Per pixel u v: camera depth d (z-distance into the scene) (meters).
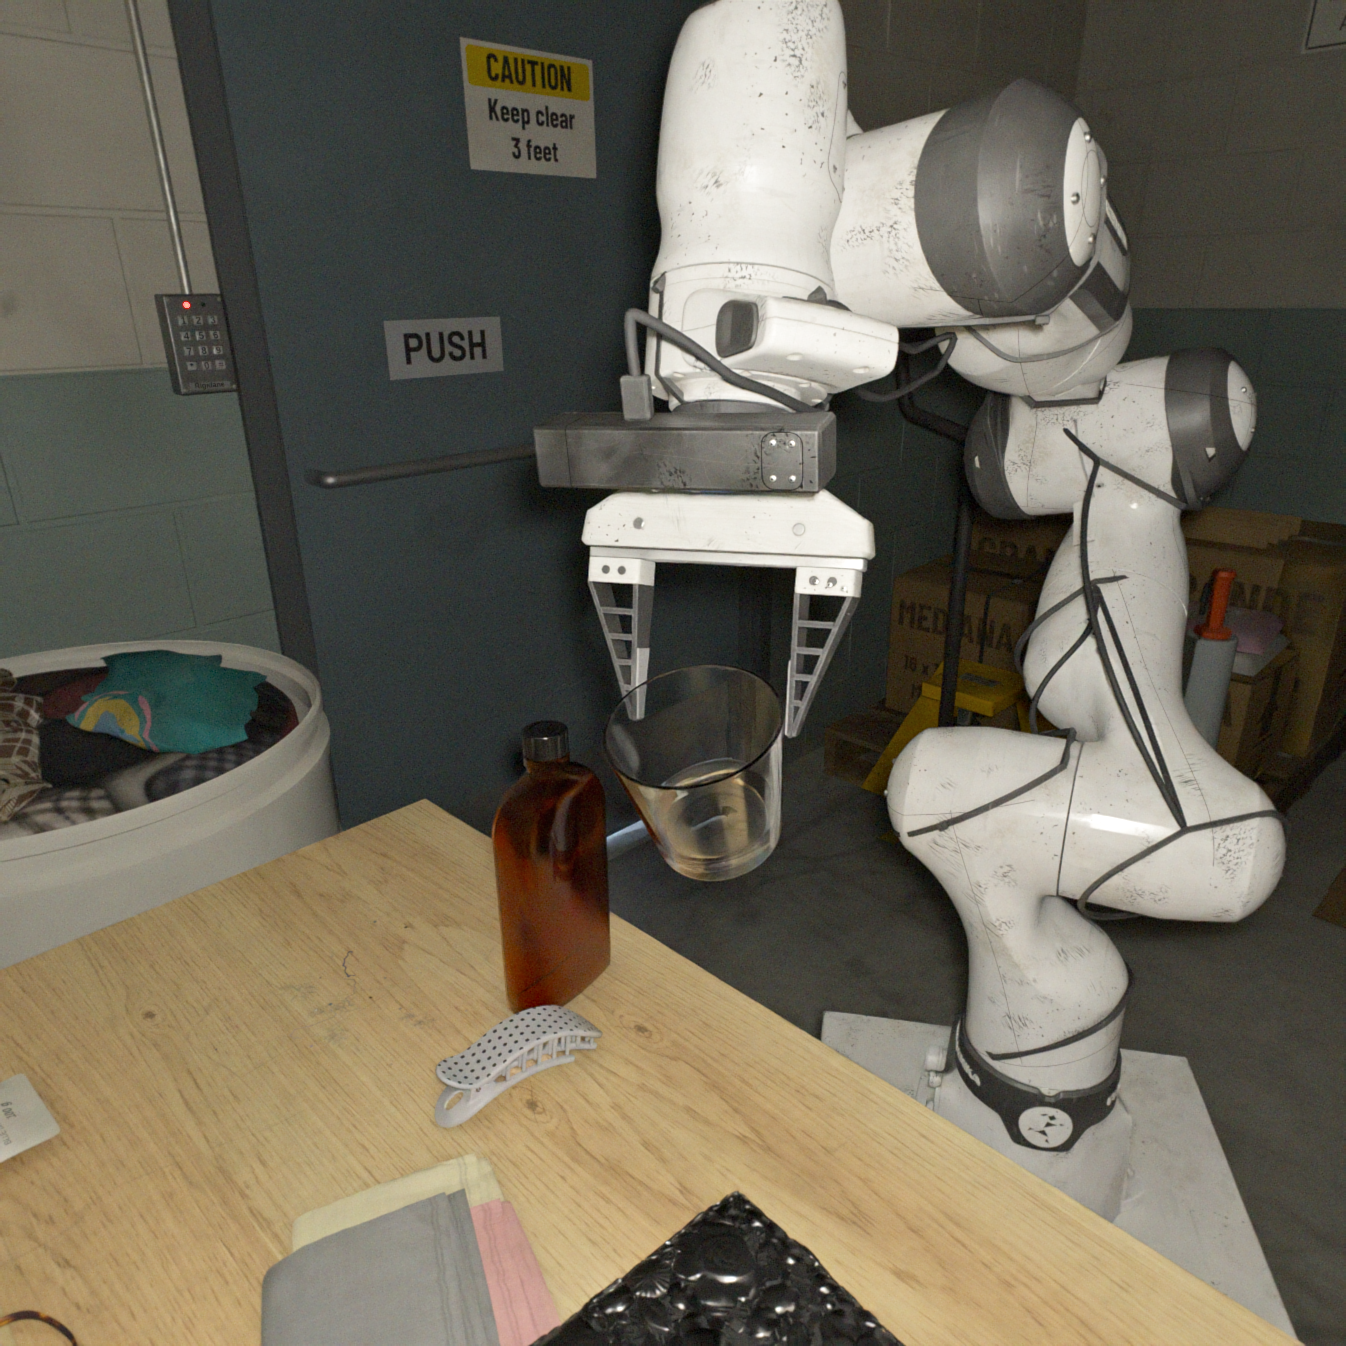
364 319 1.784
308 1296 0.524
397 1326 0.509
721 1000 0.752
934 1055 0.892
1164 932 2.226
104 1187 0.609
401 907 0.866
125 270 1.464
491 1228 0.563
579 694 2.383
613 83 2.027
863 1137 0.634
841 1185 0.602
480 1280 0.532
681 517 0.485
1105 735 0.715
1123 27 3.029
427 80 1.760
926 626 2.832
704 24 0.450
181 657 1.366
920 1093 0.916
